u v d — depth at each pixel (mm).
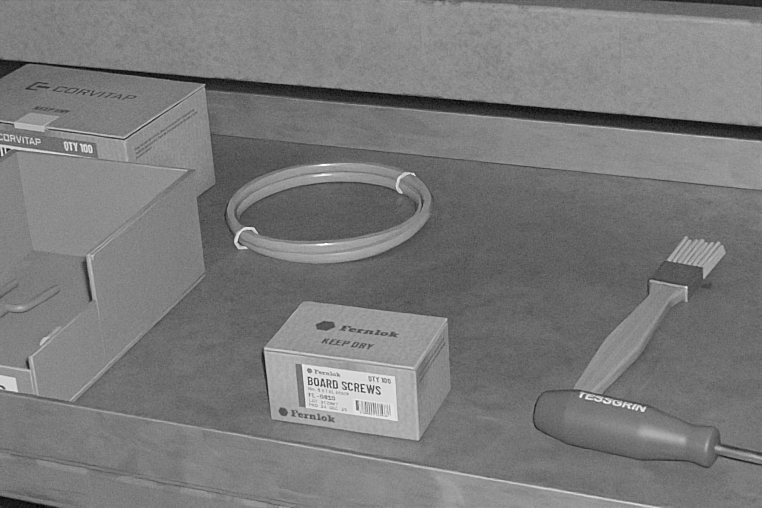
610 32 1357
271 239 1067
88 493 877
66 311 1014
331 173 1173
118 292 954
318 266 1059
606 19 1354
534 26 1381
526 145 1174
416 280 1033
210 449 828
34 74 1193
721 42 1325
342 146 1233
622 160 1151
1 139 1120
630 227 1083
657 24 1339
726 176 1127
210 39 1507
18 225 1077
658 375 913
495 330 970
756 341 940
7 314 1016
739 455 811
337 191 1163
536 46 1388
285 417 890
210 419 899
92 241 1073
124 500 869
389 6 1424
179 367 952
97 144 1085
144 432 840
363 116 1215
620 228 1082
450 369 932
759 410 875
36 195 1075
